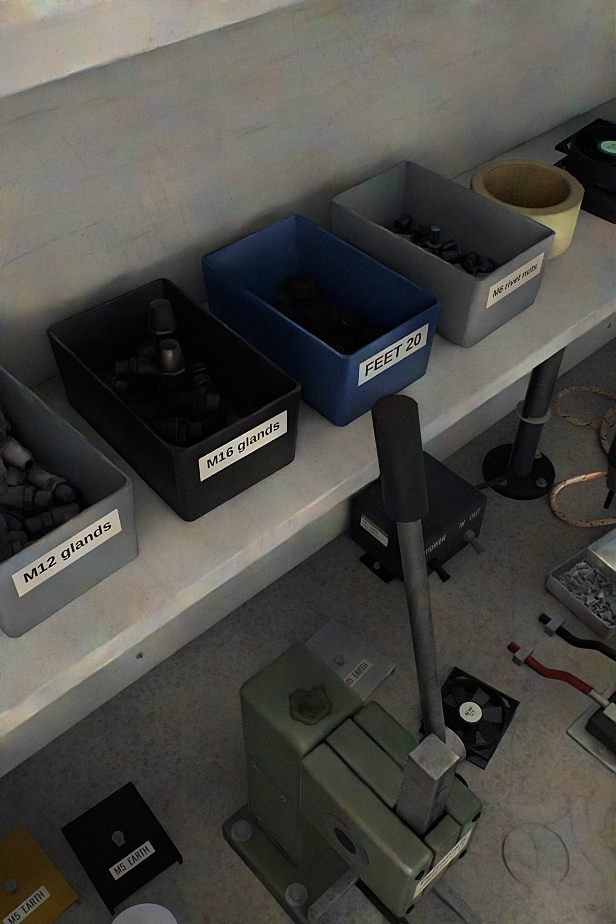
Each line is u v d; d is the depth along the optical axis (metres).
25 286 0.631
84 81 0.576
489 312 0.710
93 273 0.666
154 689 1.022
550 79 0.939
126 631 0.538
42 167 0.589
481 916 0.863
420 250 0.698
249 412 0.607
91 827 0.896
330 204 0.748
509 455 1.272
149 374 0.645
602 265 0.811
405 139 0.830
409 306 0.678
